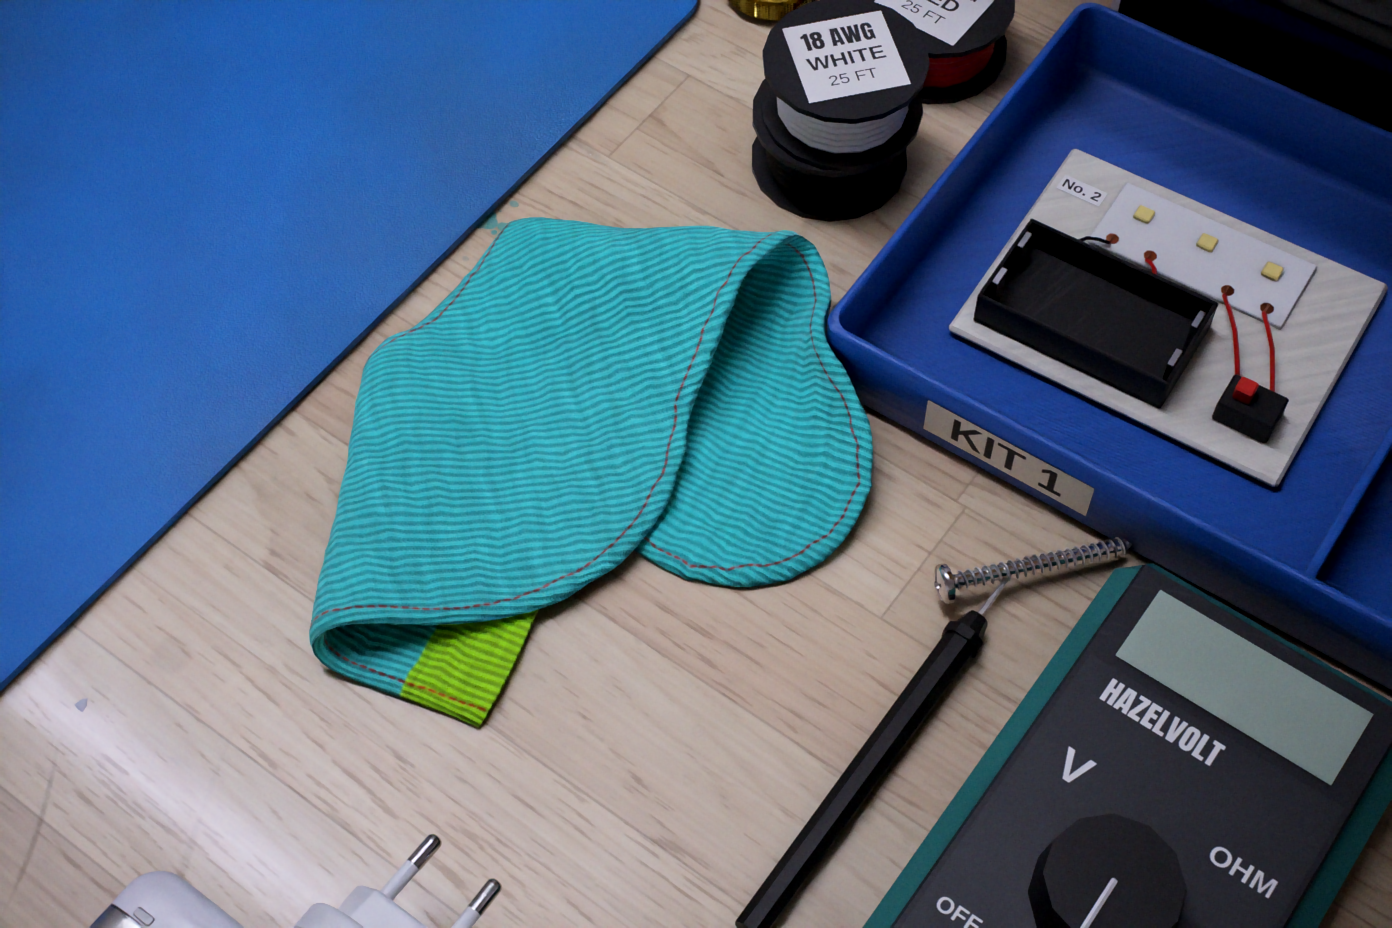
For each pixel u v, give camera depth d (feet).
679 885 1.485
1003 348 1.732
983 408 1.614
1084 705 1.450
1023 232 1.755
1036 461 1.618
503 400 1.705
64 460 1.691
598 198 1.864
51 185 1.864
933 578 1.602
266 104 1.919
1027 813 1.403
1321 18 1.769
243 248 1.819
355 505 1.611
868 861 1.494
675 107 1.928
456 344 1.739
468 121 1.904
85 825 1.518
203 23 1.982
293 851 1.504
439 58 1.951
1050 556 1.606
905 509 1.667
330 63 1.949
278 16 1.986
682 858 1.497
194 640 1.606
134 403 1.723
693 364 1.680
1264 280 1.764
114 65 1.951
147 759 1.548
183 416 1.715
